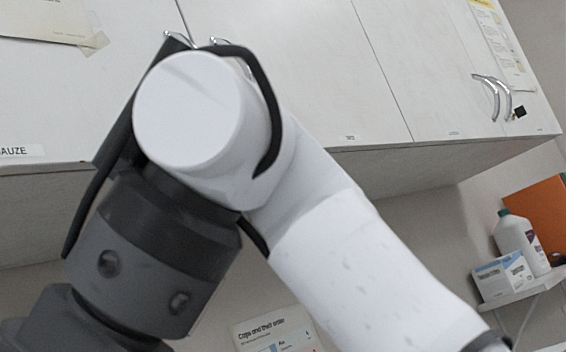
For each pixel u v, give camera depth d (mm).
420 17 1413
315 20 1060
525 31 3072
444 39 1466
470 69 1510
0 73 587
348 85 1051
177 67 378
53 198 677
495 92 1469
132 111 404
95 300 396
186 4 828
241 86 367
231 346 1112
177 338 420
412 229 1725
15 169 567
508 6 3107
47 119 603
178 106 375
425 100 1249
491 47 1692
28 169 579
